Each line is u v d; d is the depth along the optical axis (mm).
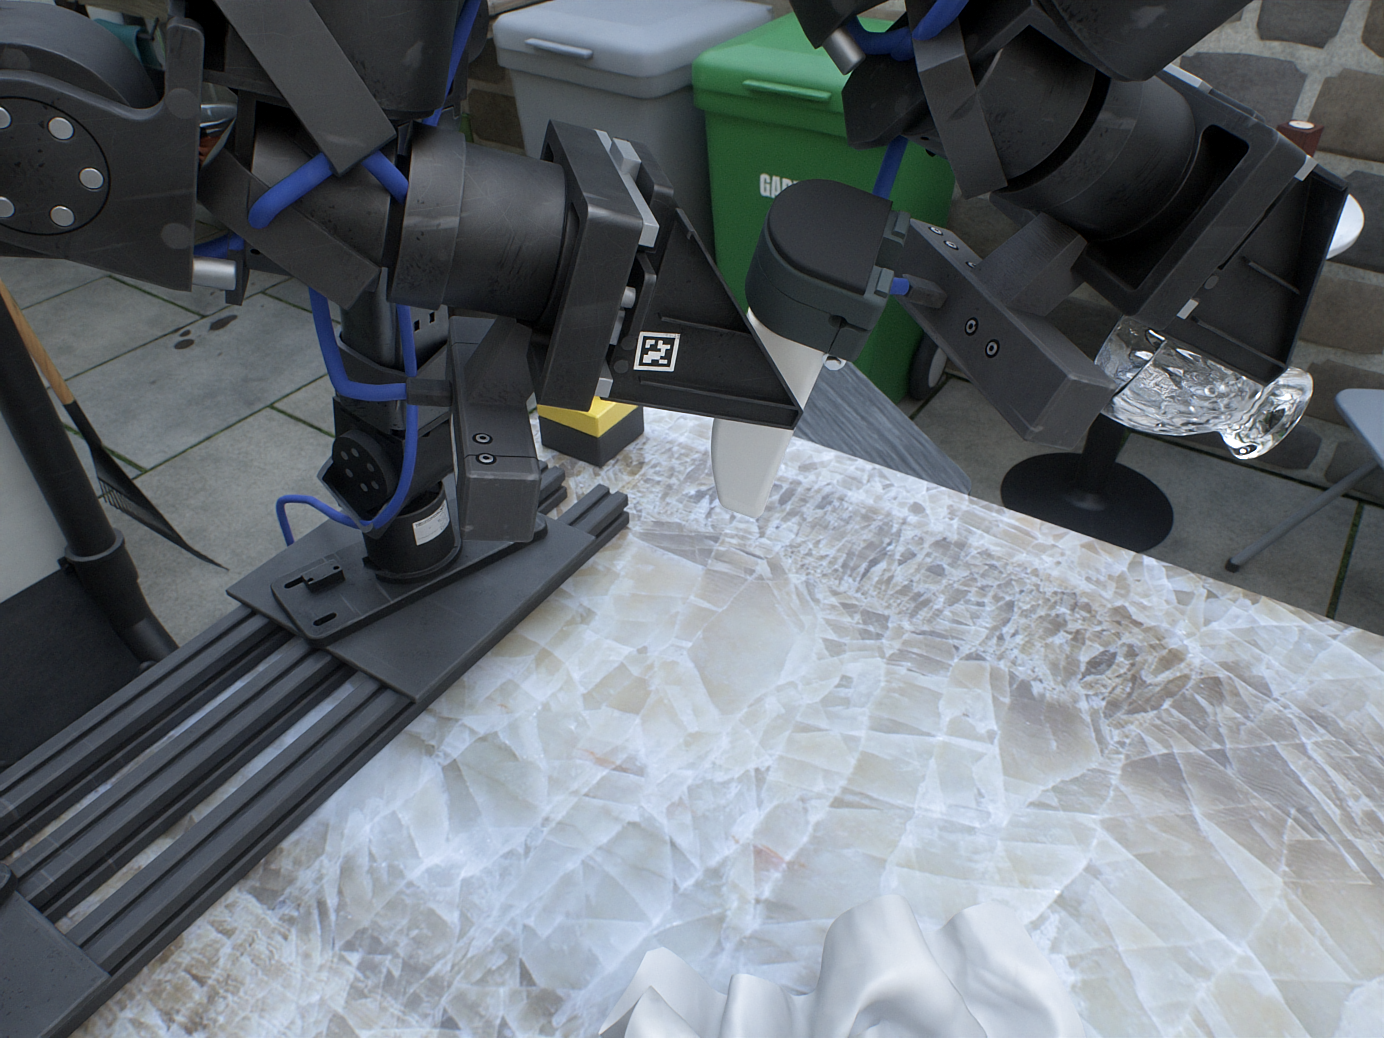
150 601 2070
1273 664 698
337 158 291
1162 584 762
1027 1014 487
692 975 508
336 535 761
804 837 596
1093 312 2413
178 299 3130
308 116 284
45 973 499
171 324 3003
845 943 477
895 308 2263
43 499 1635
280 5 273
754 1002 491
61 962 503
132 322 3016
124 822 574
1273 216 361
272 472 2415
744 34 2128
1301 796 614
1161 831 596
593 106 2251
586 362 343
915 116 324
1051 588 760
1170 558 2139
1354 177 1979
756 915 558
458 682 693
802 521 825
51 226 282
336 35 286
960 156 326
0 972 500
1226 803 611
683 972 504
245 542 2213
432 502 684
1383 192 1961
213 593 2087
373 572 713
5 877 529
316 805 611
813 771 632
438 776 632
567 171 348
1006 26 293
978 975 500
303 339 2923
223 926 556
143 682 656
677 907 562
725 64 1989
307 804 604
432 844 595
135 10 2816
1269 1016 512
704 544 804
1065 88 316
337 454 638
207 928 555
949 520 824
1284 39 1929
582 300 329
